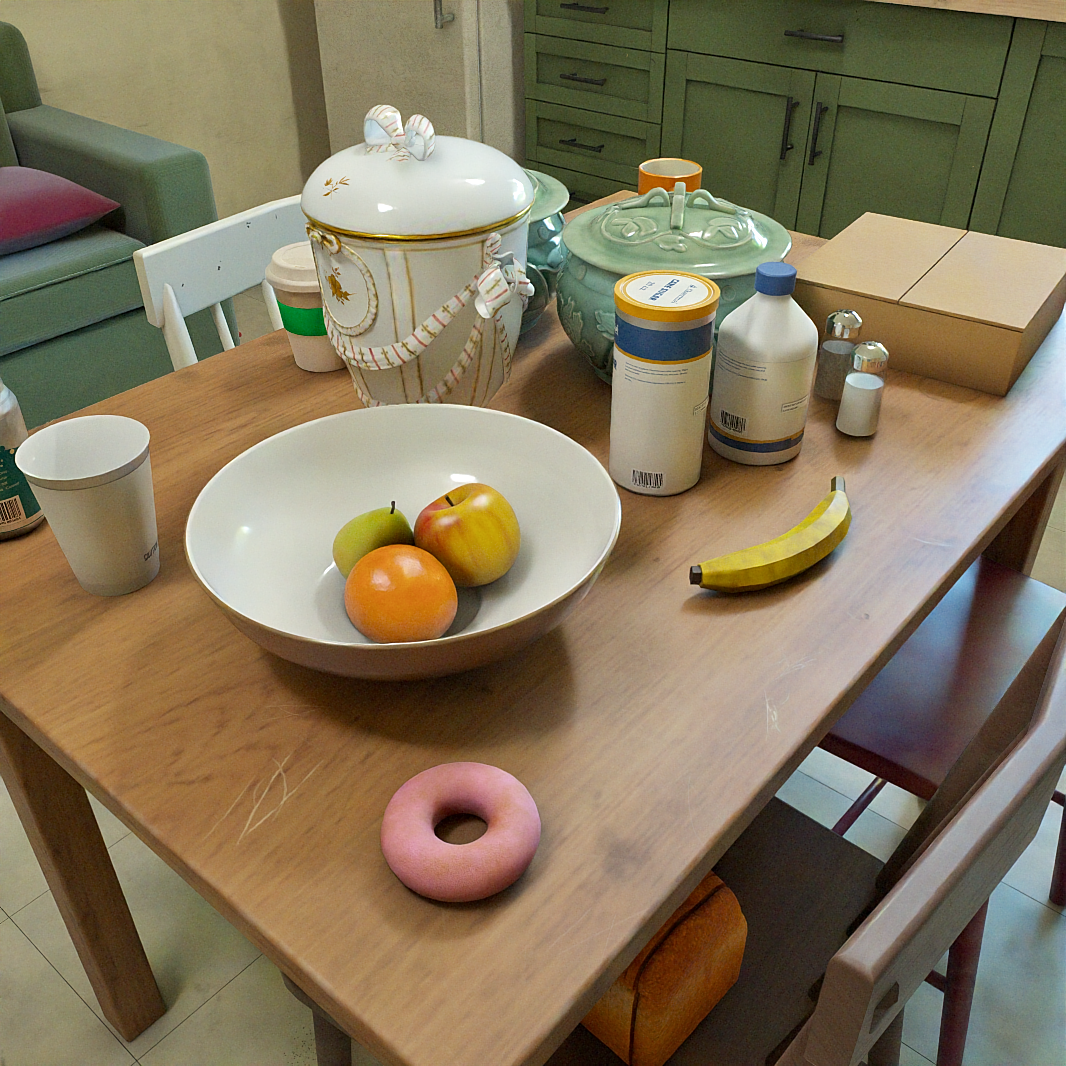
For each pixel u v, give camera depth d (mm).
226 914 587
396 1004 524
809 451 955
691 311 799
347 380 1074
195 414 1018
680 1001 760
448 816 619
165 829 613
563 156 2932
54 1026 1304
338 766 651
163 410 1025
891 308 1058
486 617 739
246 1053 1275
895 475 921
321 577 772
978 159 2226
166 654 736
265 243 1251
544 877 584
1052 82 2081
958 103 2203
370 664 612
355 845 603
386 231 803
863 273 1108
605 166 2855
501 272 857
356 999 526
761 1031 819
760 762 652
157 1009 1301
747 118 2534
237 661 730
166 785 640
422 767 650
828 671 719
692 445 876
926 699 1115
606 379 1058
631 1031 769
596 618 766
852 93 2337
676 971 730
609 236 984
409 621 682
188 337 1188
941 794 834
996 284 1082
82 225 2263
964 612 1231
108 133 2410
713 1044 811
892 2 2176
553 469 797
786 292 869
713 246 955
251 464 775
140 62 2991
